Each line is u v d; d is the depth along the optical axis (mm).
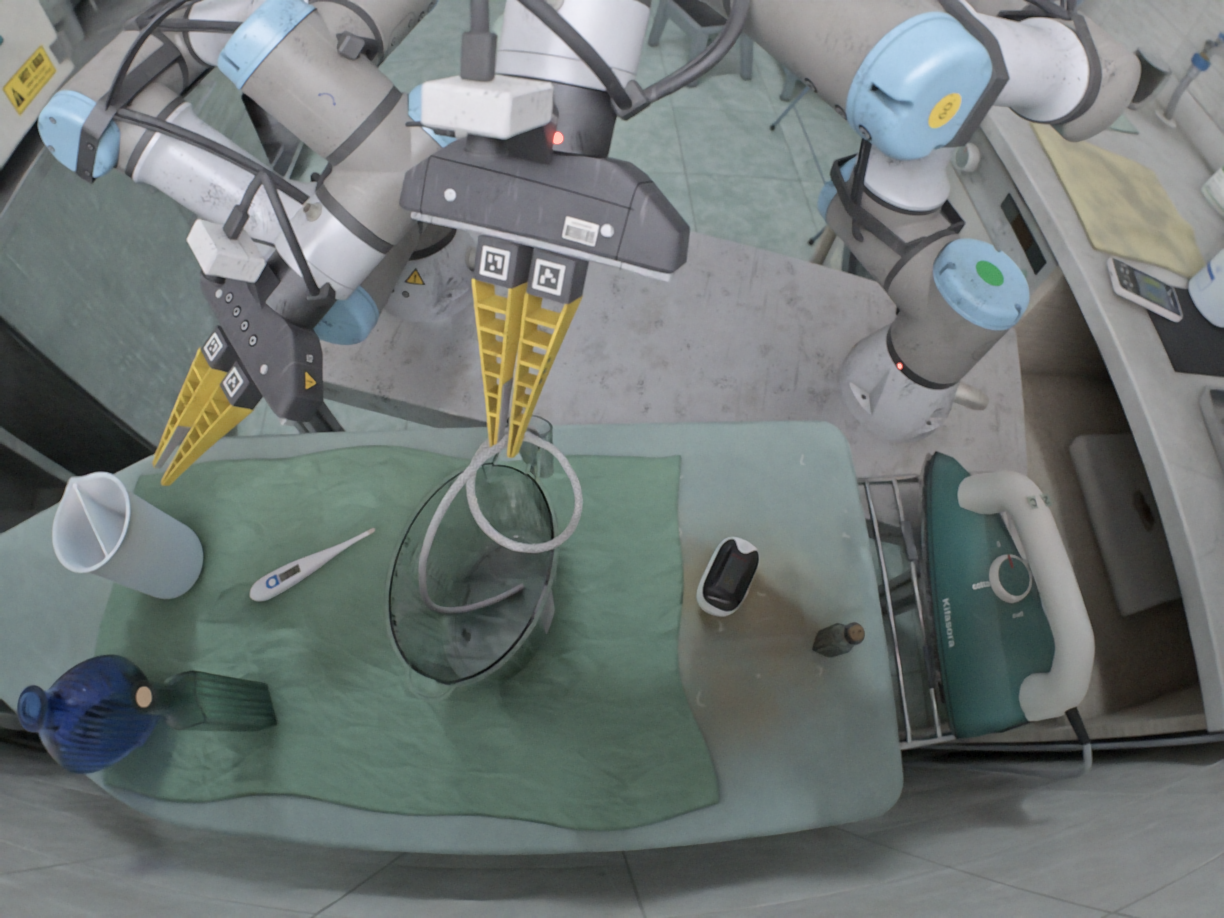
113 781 385
